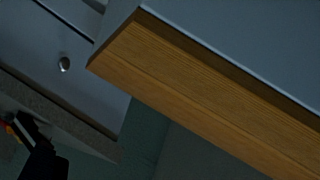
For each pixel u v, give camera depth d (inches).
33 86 73.30
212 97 58.61
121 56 61.18
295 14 52.08
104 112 78.16
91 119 77.32
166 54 53.78
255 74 51.25
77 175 104.53
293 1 52.10
